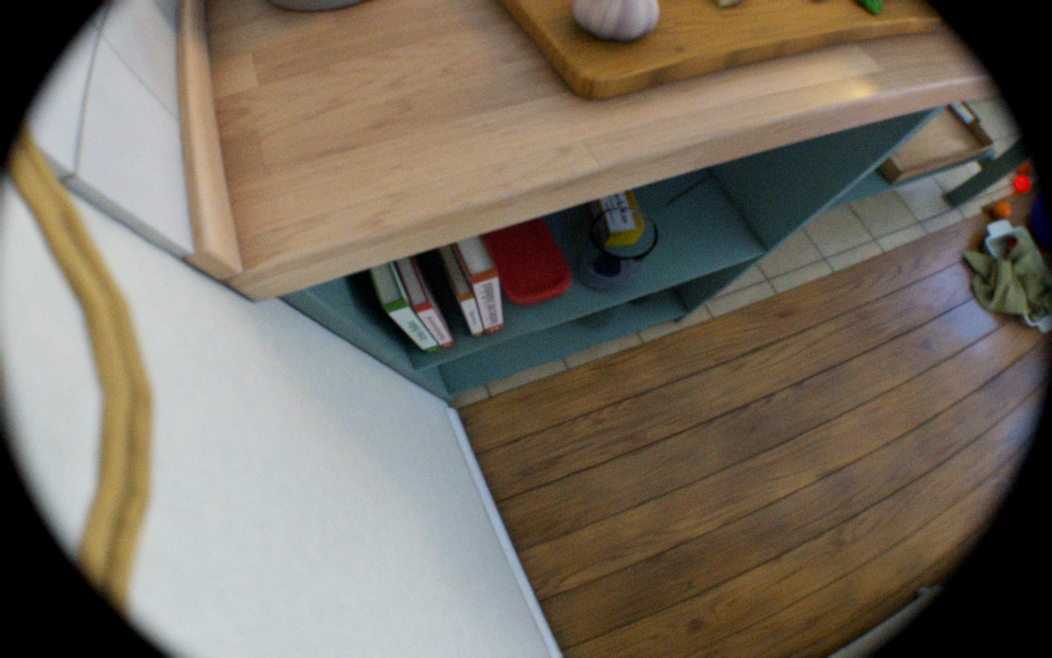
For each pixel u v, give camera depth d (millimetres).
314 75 279
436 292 693
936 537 950
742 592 924
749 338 1144
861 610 895
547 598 925
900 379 1103
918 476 1010
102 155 150
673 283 703
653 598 923
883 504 988
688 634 892
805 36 275
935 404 1077
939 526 960
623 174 269
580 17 250
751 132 272
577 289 697
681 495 1005
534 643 706
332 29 296
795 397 1088
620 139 260
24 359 97
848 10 287
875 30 292
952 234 1271
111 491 65
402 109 267
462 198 244
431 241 265
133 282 159
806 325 1158
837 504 992
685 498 1002
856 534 964
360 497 296
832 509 988
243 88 276
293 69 282
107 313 80
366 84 275
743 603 915
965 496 985
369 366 484
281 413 239
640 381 1102
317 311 345
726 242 730
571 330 1047
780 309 1174
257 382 228
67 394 109
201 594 123
